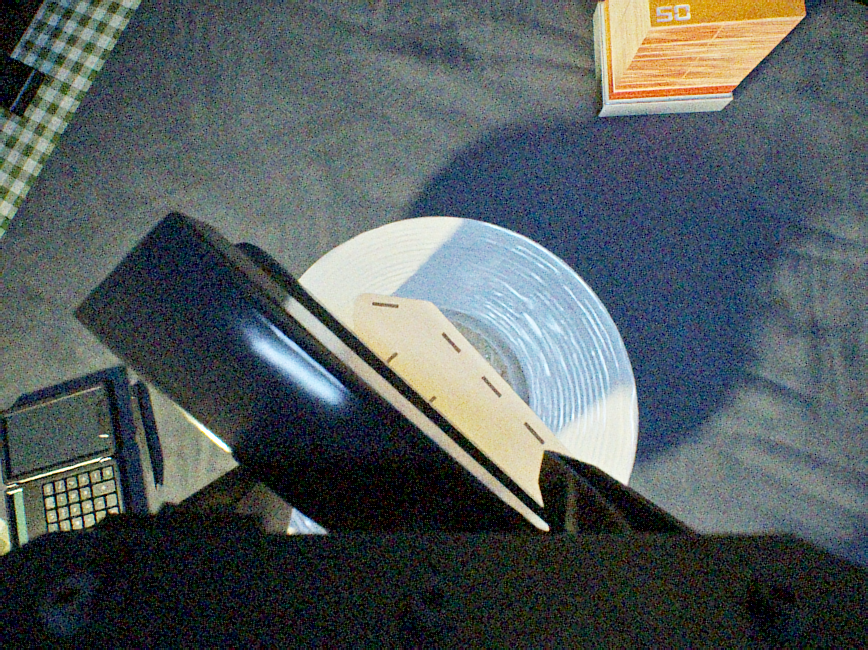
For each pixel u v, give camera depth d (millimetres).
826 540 264
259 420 79
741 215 297
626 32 273
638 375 293
